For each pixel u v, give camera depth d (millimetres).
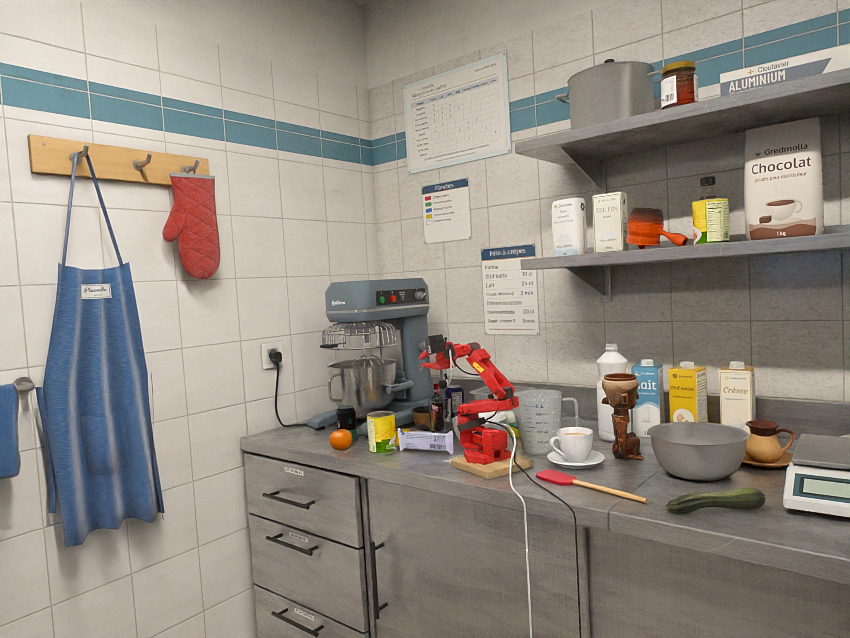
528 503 1246
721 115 1375
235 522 1913
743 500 1087
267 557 1858
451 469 1448
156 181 1704
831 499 1042
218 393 1870
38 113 1494
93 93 1594
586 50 1814
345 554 1624
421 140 2232
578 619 1225
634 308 1786
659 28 1678
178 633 1764
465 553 1397
